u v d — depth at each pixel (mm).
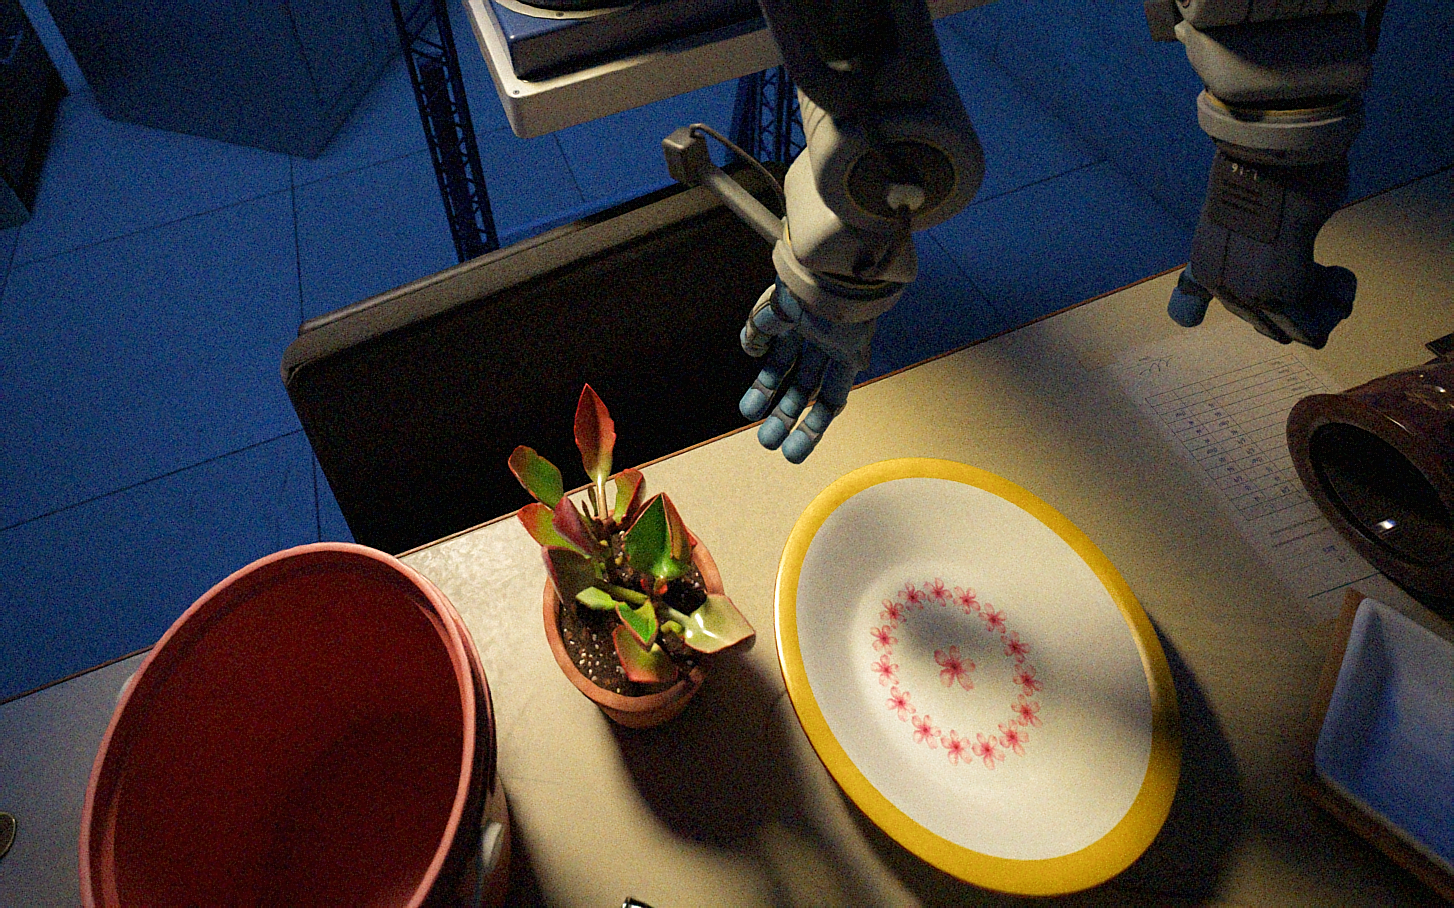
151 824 419
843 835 500
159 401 1616
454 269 705
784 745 535
